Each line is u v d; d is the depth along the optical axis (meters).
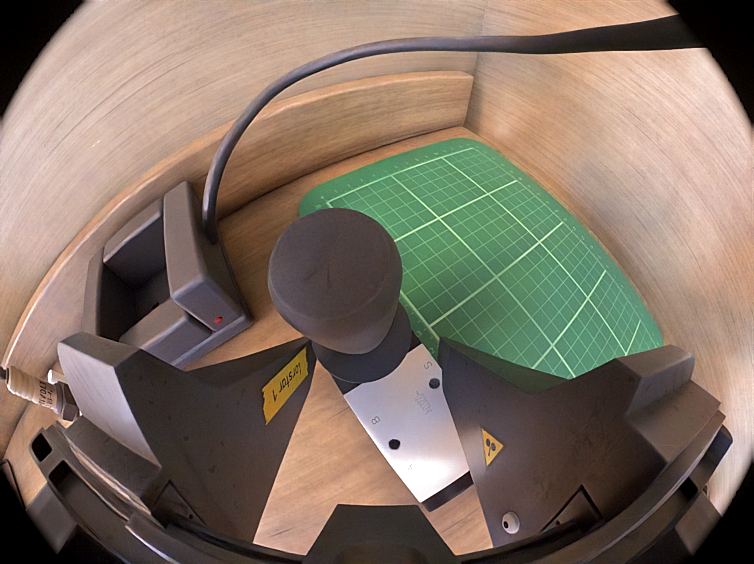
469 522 0.081
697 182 0.063
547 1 0.072
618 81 0.083
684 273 0.105
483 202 0.164
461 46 0.061
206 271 0.085
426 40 0.066
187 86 0.092
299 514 0.084
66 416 0.053
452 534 0.079
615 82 0.086
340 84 0.143
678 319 0.121
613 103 0.101
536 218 0.160
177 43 0.063
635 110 0.086
